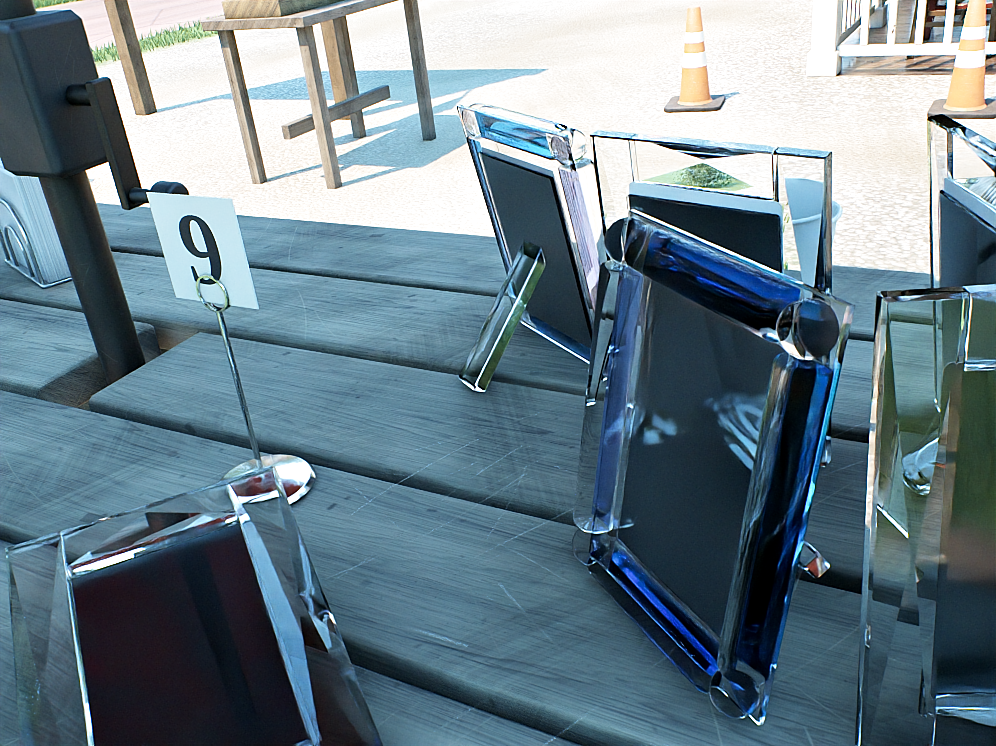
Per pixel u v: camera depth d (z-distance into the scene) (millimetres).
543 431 689
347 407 752
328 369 815
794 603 507
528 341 822
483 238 1066
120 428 761
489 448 676
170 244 593
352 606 543
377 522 612
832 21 4791
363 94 4451
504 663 491
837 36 4858
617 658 486
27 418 794
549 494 619
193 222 573
